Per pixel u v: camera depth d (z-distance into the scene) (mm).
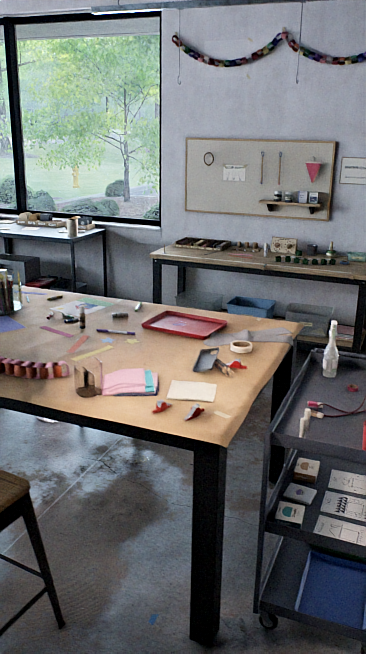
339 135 4724
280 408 2148
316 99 4710
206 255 4908
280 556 2487
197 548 2037
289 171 4932
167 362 2421
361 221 4855
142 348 2568
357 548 1975
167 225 5523
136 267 5780
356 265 4637
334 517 2177
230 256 4885
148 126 10906
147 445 3533
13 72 5753
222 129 5064
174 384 2200
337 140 4741
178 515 2903
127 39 11378
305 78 4694
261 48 4753
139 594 2410
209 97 5026
